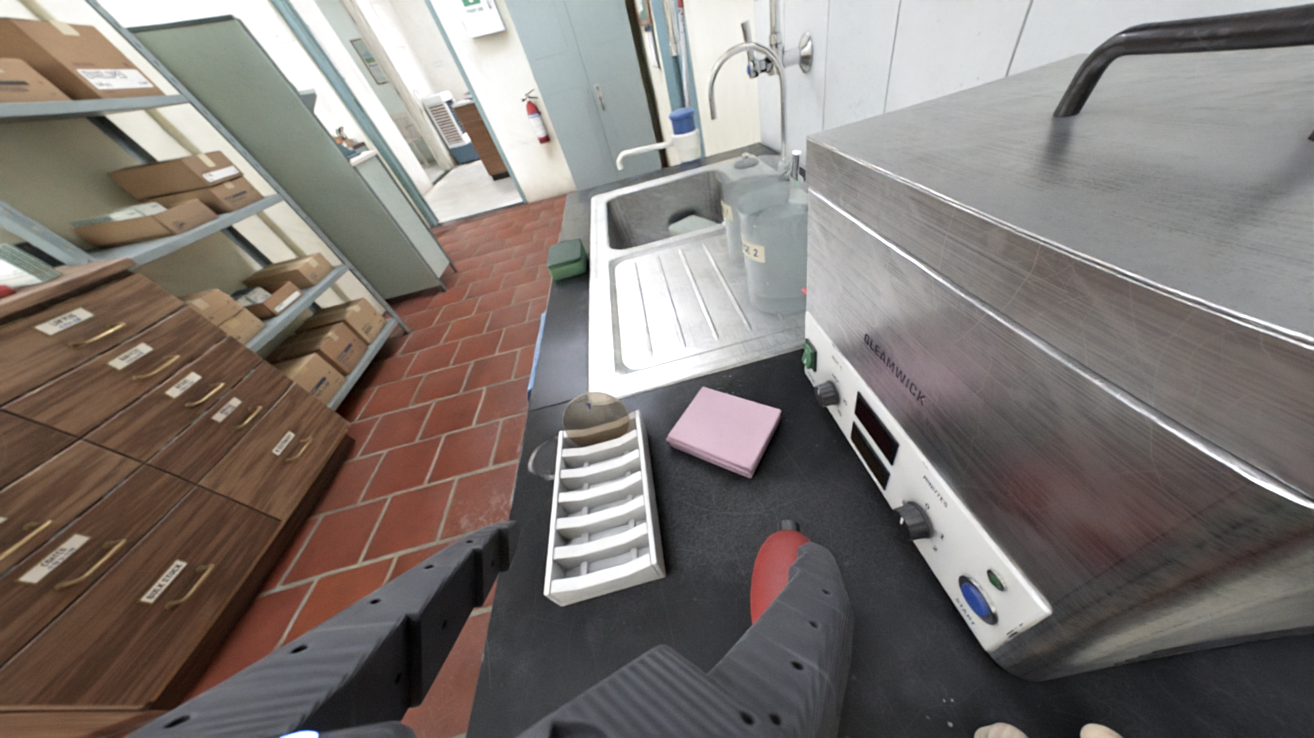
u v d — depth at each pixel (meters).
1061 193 0.142
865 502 0.305
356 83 4.804
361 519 1.467
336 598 1.254
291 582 1.332
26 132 1.539
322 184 2.344
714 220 1.097
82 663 0.982
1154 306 0.103
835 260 0.264
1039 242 0.126
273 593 1.315
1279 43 0.135
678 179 1.021
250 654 1.184
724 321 0.525
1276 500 0.093
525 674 0.265
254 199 1.844
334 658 0.055
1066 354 0.128
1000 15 0.389
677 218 1.080
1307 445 0.087
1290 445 0.089
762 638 0.061
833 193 0.246
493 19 3.203
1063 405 0.131
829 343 0.310
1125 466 0.118
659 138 4.065
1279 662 0.213
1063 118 0.191
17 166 1.491
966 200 0.152
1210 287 0.097
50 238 1.220
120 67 1.549
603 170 3.729
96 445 1.076
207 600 1.179
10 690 0.909
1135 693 0.211
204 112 1.721
